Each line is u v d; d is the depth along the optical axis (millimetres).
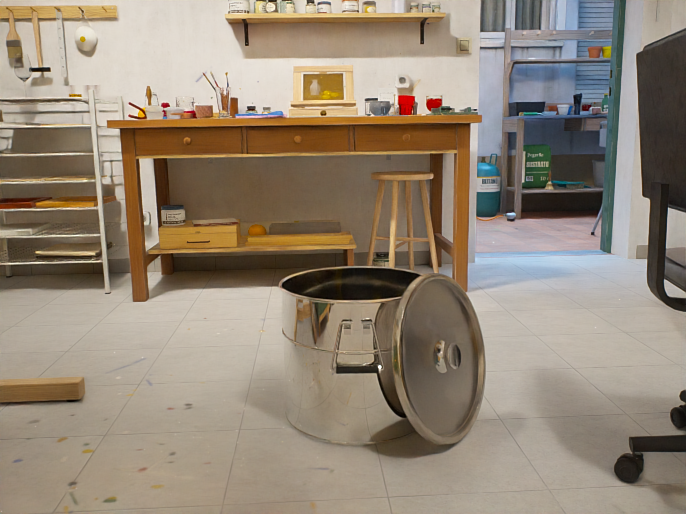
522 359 2050
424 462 1415
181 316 2612
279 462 1426
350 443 1490
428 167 3483
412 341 1427
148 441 1535
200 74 3329
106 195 3411
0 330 2459
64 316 2640
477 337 1653
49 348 2236
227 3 3275
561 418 1622
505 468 1384
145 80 3319
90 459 1453
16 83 3285
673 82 1150
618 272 3297
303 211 3486
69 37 3260
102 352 2184
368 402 1473
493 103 5719
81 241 3446
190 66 3319
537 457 1429
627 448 1463
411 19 3261
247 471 1389
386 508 1243
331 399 1483
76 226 3431
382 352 1455
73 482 1354
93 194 3406
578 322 2440
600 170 5528
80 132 3346
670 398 1733
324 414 1497
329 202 3486
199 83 3337
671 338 2234
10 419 1669
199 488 1325
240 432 1574
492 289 2980
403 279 1754
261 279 3269
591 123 5287
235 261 3508
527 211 5911
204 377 1940
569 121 5568
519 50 5650
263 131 2758
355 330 1441
